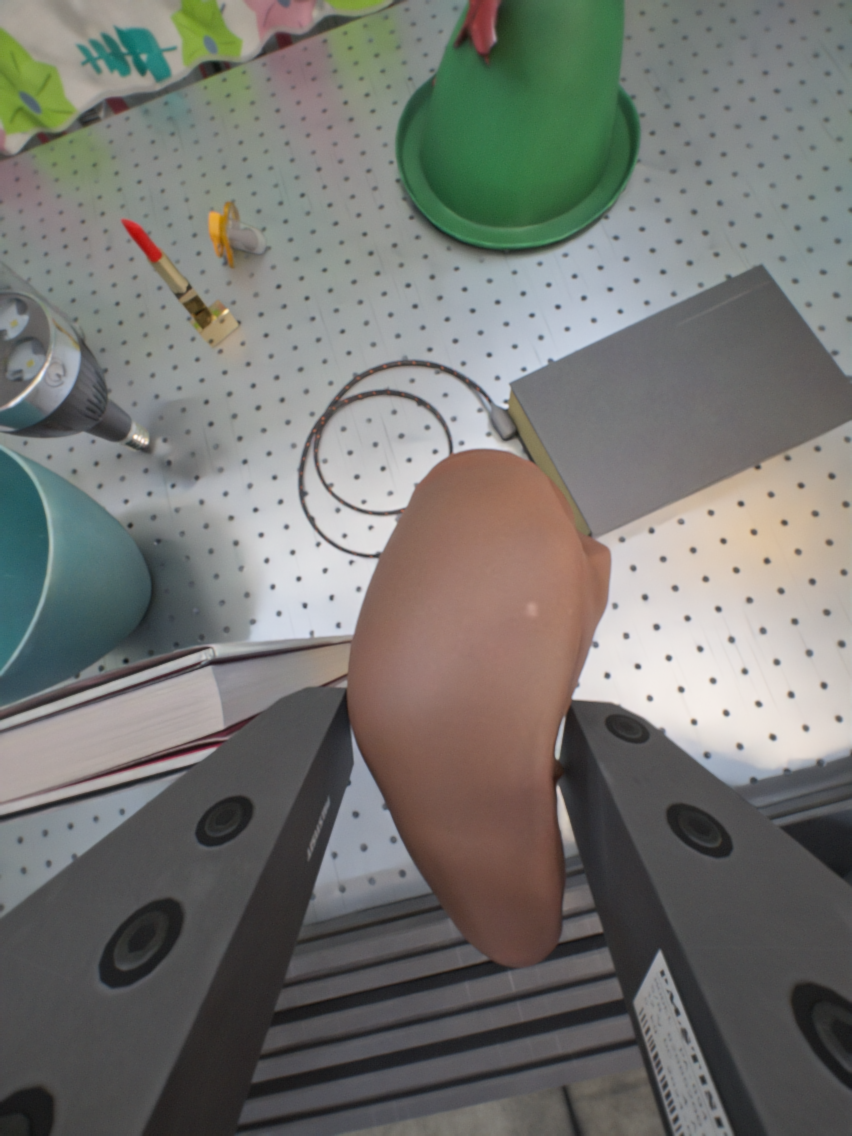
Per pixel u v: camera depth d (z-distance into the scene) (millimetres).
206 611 316
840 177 316
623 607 283
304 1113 234
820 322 300
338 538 314
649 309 316
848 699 259
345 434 327
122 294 374
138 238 276
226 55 403
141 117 408
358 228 357
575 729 77
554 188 311
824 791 251
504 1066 227
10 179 415
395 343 335
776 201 319
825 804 241
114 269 380
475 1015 229
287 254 361
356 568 309
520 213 325
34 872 299
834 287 303
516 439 311
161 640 317
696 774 63
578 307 323
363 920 260
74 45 379
